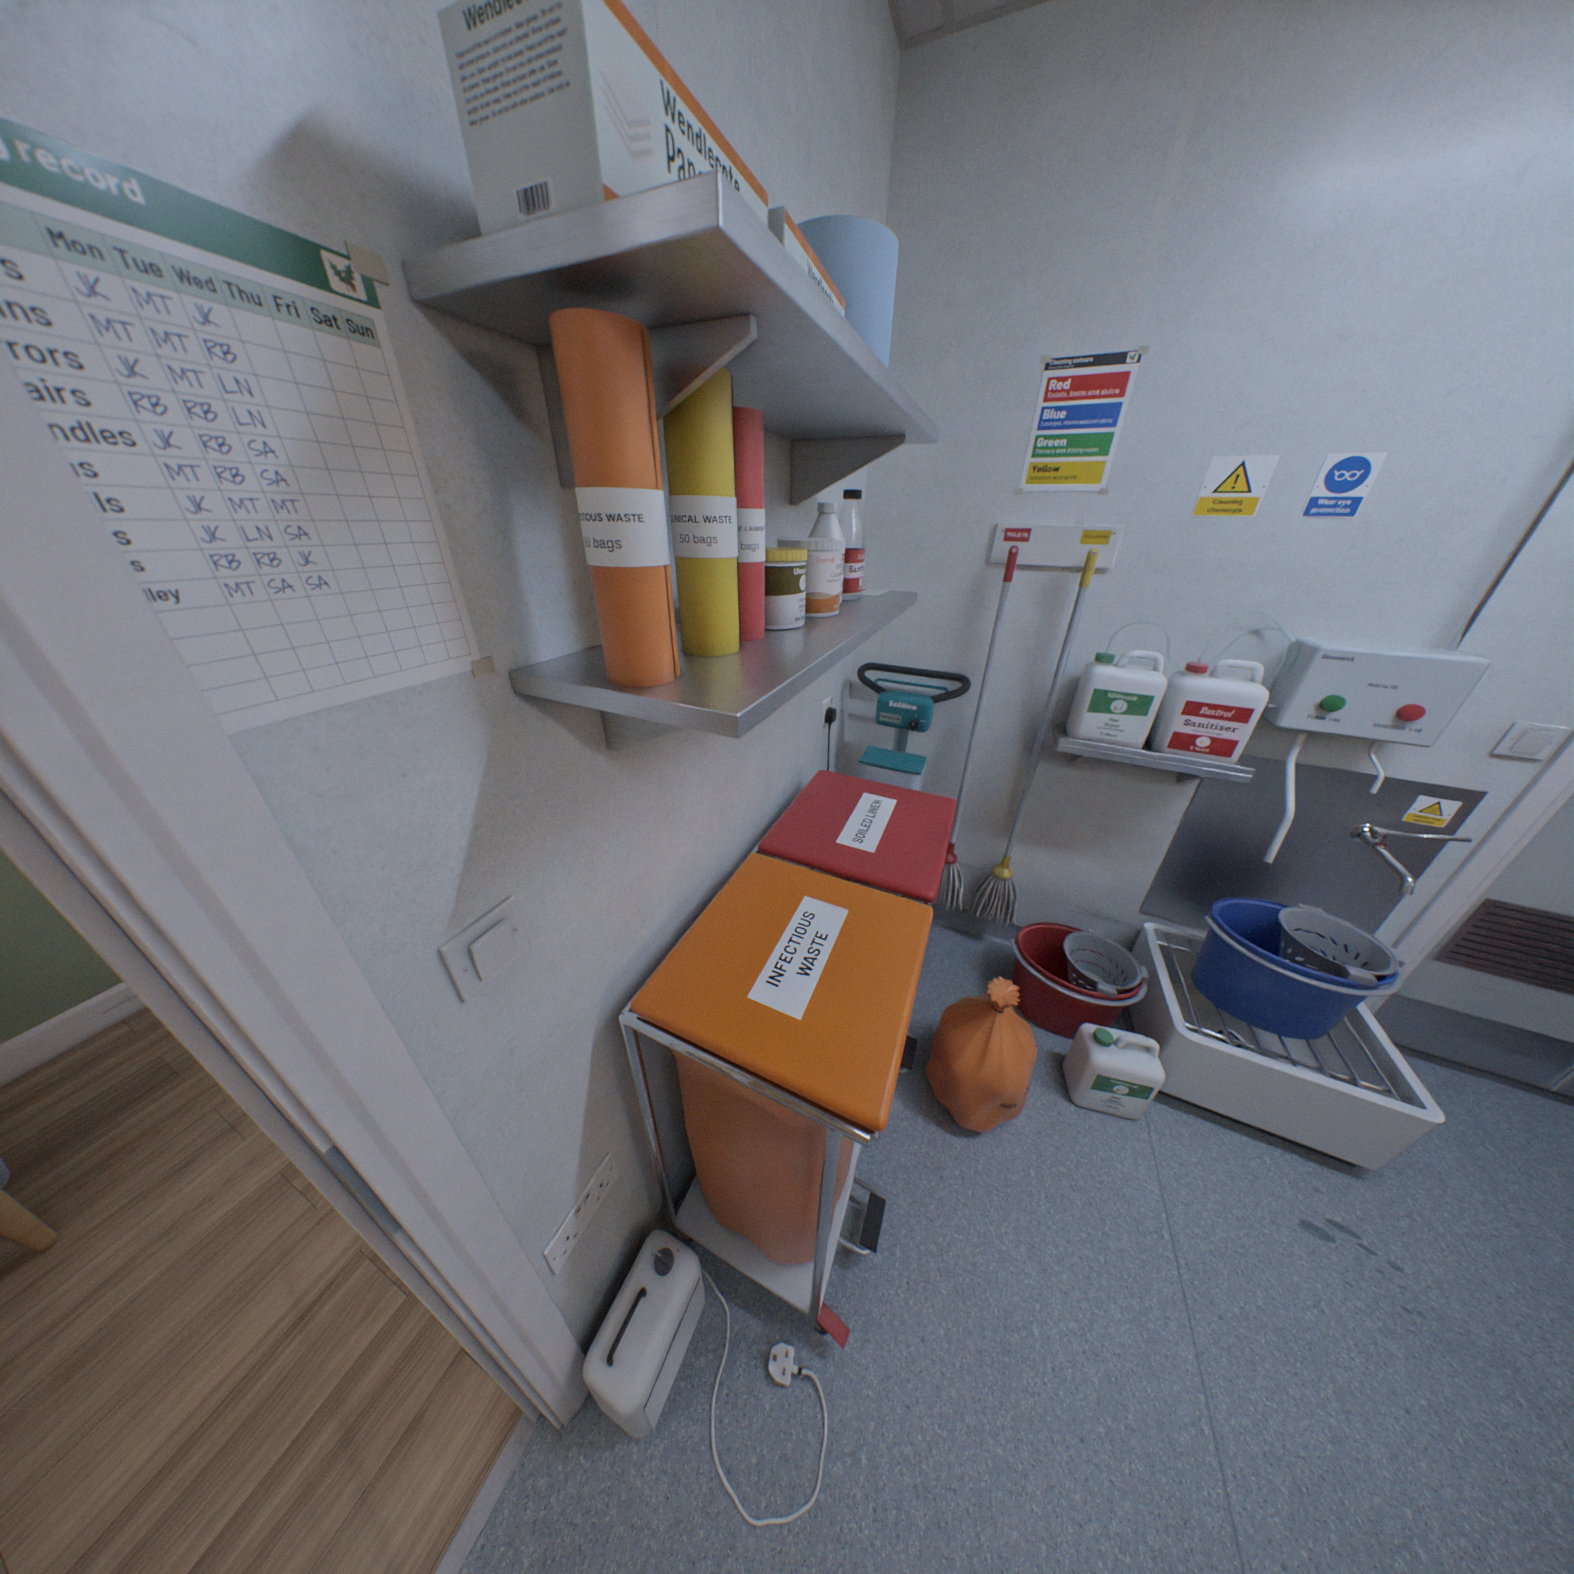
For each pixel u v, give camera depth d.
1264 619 1.226
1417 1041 1.551
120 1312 1.011
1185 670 1.337
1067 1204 1.199
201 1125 1.320
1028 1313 1.033
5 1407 0.902
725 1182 0.927
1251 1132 1.350
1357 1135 1.199
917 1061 1.511
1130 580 1.305
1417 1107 1.157
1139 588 1.304
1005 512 1.357
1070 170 1.052
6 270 0.221
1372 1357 0.986
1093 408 1.192
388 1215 0.490
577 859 0.641
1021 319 1.181
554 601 0.529
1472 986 1.429
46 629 0.240
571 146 0.280
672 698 0.428
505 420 0.443
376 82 0.322
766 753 1.167
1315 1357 0.985
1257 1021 1.309
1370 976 1.144
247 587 0.311
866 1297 1.050
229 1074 0.389
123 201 0.245
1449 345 0.946
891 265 0.664
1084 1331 1.011
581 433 0.363
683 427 0.459
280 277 0.298
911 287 1.241
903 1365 0.966
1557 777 1.117
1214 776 1.269
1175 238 1.031
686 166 0.338
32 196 0.223
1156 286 1.070
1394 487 1.049
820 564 0.755
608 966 0.750
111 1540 0.788
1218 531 1.193
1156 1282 1.079
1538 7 0.780
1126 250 1.066
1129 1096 1.326
